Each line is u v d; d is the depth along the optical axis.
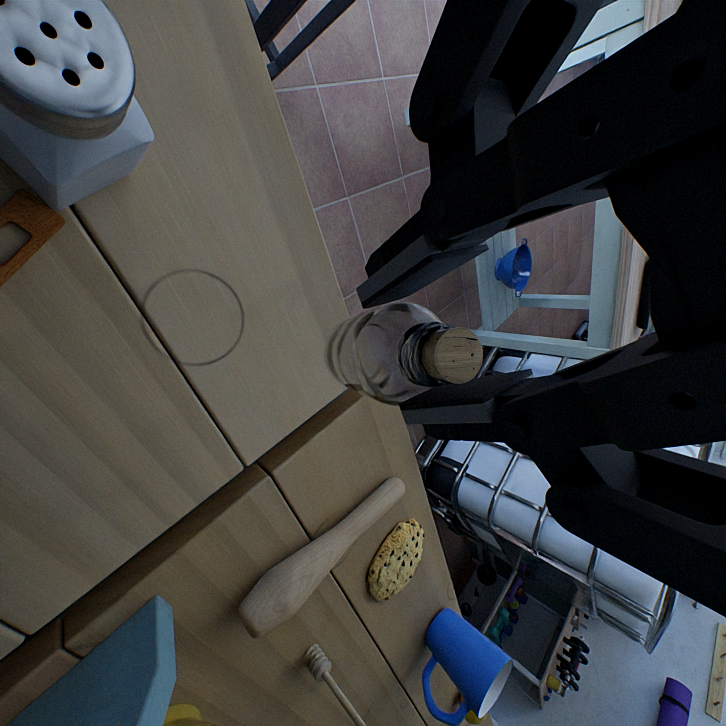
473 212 0.063
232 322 0.229
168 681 0.192
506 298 1.911
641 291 1.350
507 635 2.342
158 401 0.207
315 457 0.305
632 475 0.068
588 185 0.052
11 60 0.084
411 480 0.422
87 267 0.173
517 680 2.157
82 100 0.094
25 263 0.157
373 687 0.457
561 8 0.058
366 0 1.203
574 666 1.953
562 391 0.060
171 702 0.253
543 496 1.505
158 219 0.190
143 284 0.191
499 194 0.058
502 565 2.584
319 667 0.331
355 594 0.387
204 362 0.222
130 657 0.197
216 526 0.251
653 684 1.999
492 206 0.060
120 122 0.112
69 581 0.194
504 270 1.673
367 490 0.366
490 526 1.602
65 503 0.185
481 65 0.055
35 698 0.193
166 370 0.207
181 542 0.241
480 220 0.062
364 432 0.344
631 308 1.289
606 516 0.061
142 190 0.182
